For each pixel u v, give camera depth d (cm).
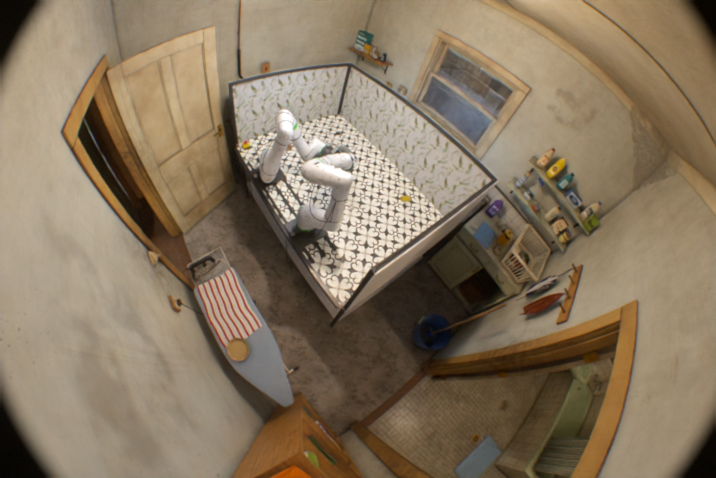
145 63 88.9
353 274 174.6
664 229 57.7
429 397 210.3
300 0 169.7
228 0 127.1
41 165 20.7
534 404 218.6
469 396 217.0
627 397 30.4
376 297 257.5
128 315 53.4
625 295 65.8
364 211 206.3
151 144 136.9
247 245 250.1
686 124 24.0
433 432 189.1
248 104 185.6
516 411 212.1
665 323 33.1
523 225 223.3
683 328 23.4
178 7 101.0
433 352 238.2
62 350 16.8
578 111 129.9
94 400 18.7
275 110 212.3
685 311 25.6
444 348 234.2
